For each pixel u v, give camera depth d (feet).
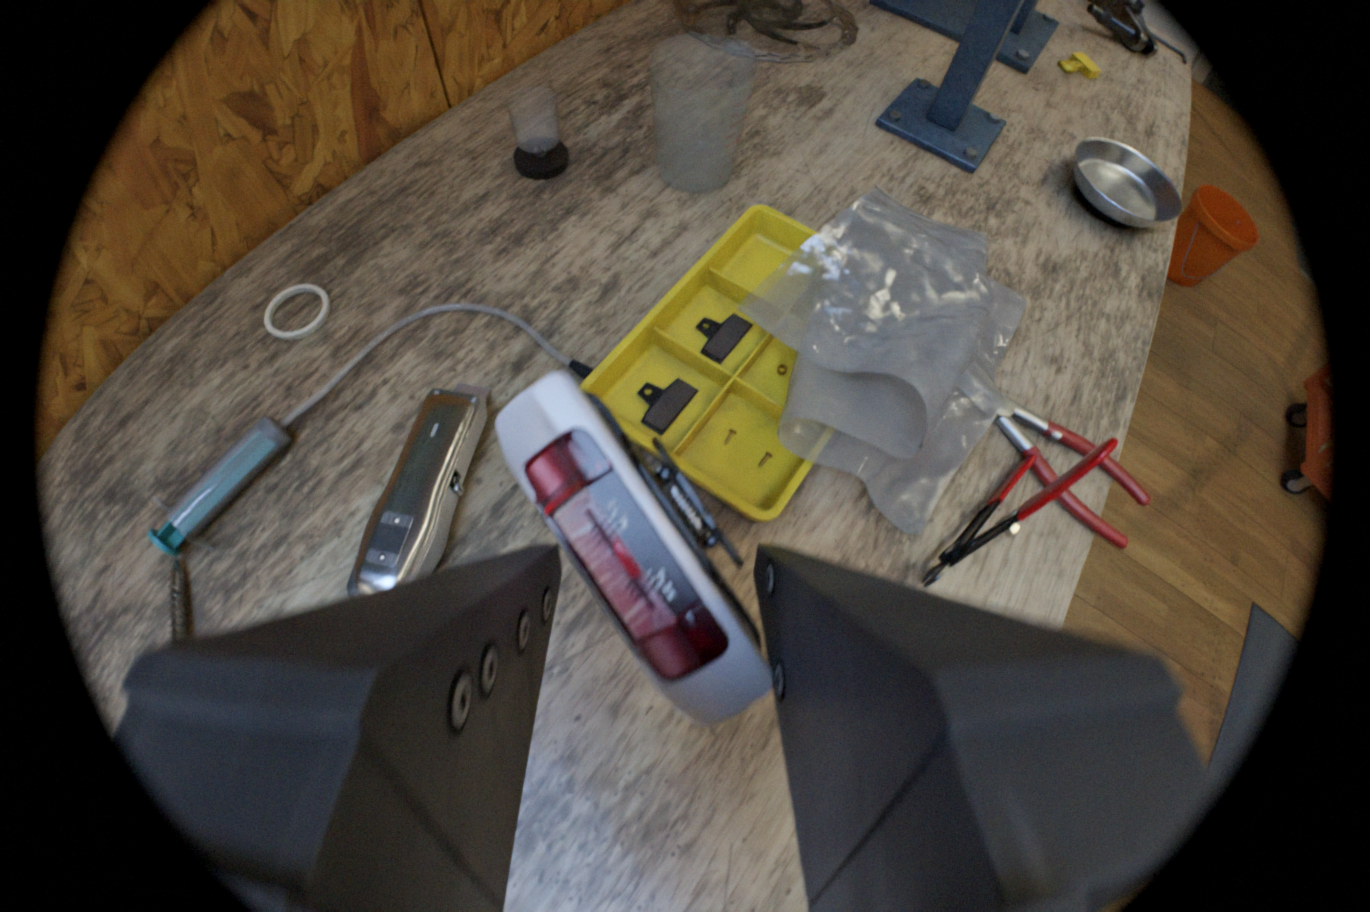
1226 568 4.178
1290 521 4.411
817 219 1.412
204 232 1.147
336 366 1.143
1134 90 1.904
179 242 1.106
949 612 0.228
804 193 1.451
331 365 1.143
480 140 1.472
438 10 1.310
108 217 0.925
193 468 1.024
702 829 0.831
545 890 0.778
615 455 0.397
